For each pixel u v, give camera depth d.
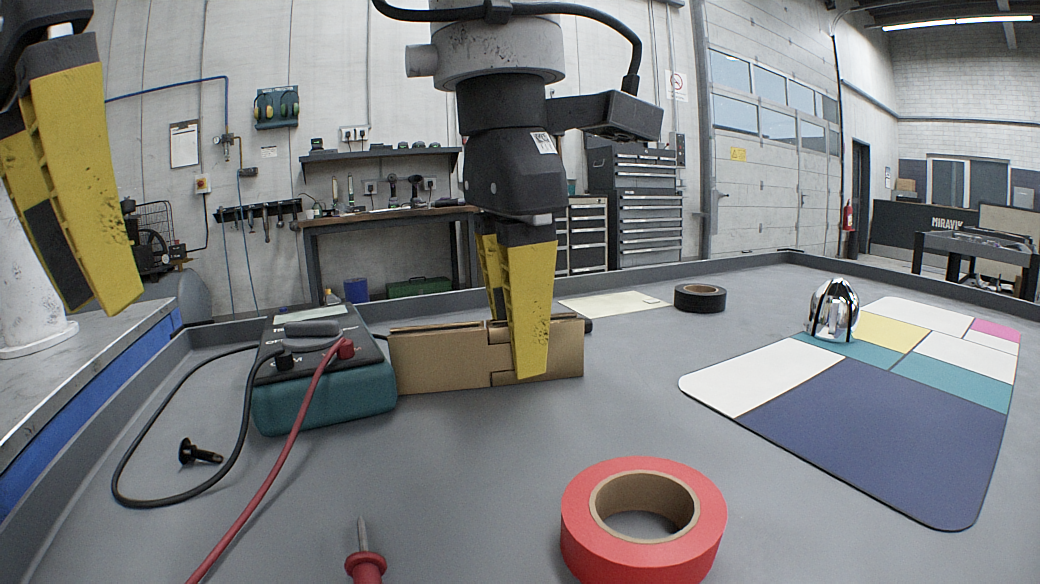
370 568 0.111
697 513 0.119
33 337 0.256
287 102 2.395
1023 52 2.995
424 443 0.204
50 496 0.097
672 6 3.429
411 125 2.792
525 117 0.205
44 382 0.192
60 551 0.083
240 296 2.543
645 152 3.128
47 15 0.051
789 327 0.344
